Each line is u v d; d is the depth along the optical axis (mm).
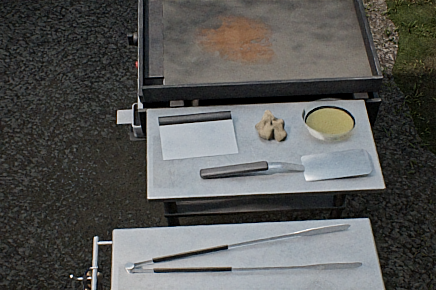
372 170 1594
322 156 1611
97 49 3030
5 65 2983
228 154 1628
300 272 1415
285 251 1444
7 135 2756
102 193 2585
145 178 2621
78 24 3125
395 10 3127
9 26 3126
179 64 1785
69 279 2379
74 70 2958
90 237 2475
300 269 1419
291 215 2513
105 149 2706
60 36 3082
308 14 1886
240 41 1830
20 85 2913
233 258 1437
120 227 2497
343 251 1442
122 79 2922
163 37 1845
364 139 1647
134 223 2506
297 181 1580
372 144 1638
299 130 1667
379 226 2479
